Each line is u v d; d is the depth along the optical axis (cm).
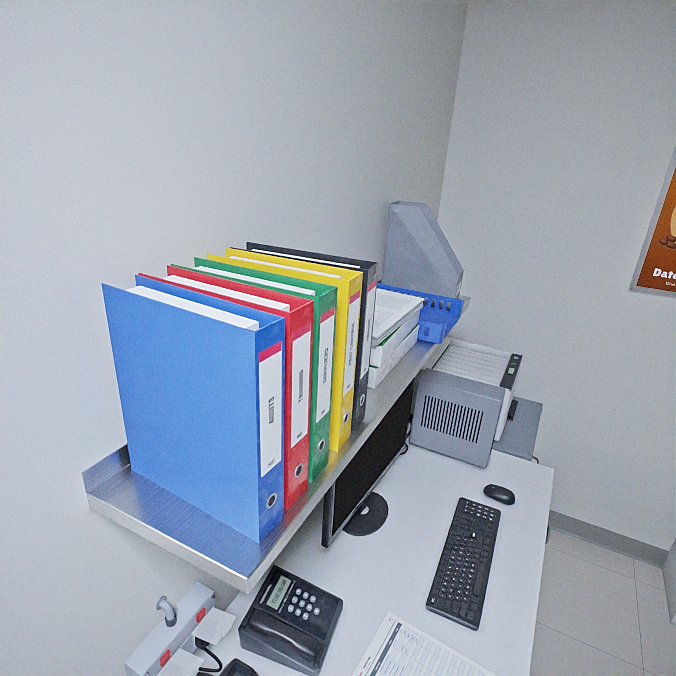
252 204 90.3
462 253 215.7
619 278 190.2
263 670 104.2
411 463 171.8
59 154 55.3
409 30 137.4
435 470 168.9
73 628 74.5
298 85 94.6
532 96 182.1
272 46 84.8
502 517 149.8
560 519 239.7
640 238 182.2
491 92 187.9
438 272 149.4
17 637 65.6
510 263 207.5
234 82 78.3
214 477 64.0
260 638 105.5
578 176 184.4
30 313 56.6
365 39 115.0
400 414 147.6
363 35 113.6
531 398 224.8
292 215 103.9
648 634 193.0
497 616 118.8
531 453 184.2
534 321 211.6
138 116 63.5
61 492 66.5
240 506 63.0
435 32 156.8
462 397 163.7
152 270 72.0
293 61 91.3
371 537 139.7
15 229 52.8
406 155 159.4
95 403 68.2
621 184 178.9
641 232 181.4
